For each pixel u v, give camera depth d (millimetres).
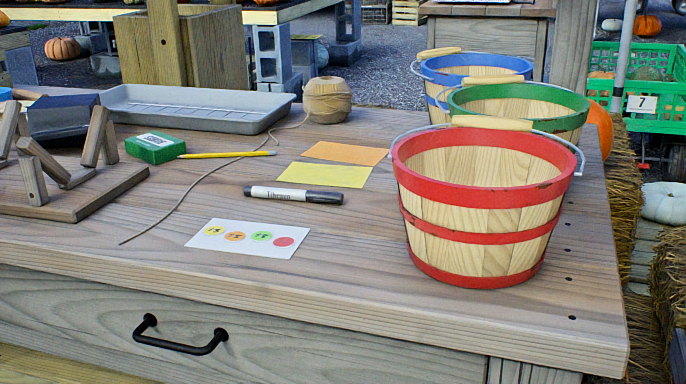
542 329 544
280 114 1143
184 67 1921
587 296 590
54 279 784
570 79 1072
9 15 4771
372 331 602
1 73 1418
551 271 634
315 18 8544
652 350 1496
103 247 707
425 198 576
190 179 893
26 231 750
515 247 574
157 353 775
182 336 747
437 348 629
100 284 759
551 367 591
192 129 1103
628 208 1757
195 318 727
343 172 900
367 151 981
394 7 7672
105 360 819
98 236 733
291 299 620
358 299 596
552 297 590
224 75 2081
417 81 5000
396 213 770
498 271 591
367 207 789
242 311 698
